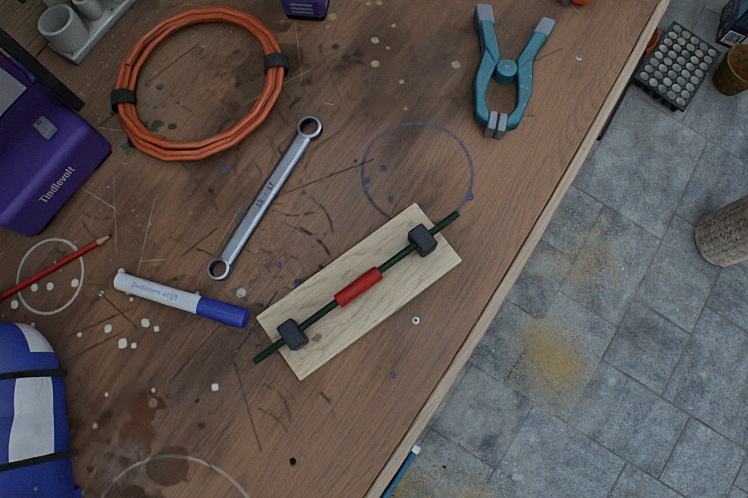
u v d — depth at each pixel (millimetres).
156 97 516
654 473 1223
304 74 517
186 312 458
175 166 495
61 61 533
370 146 495
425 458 1253
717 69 1475
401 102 506
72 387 442
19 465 364
